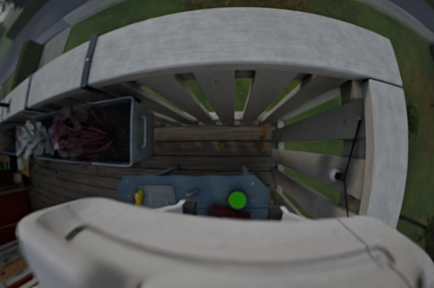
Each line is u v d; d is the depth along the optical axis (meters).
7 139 0.409
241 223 0.081
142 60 0.266
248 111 0.760
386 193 0.216
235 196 0.580
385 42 0.205
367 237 0.051
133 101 0.361
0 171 1.193
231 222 0.082
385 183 0.217
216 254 0.054
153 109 0.690
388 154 0.216
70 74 0.291
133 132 0.373
